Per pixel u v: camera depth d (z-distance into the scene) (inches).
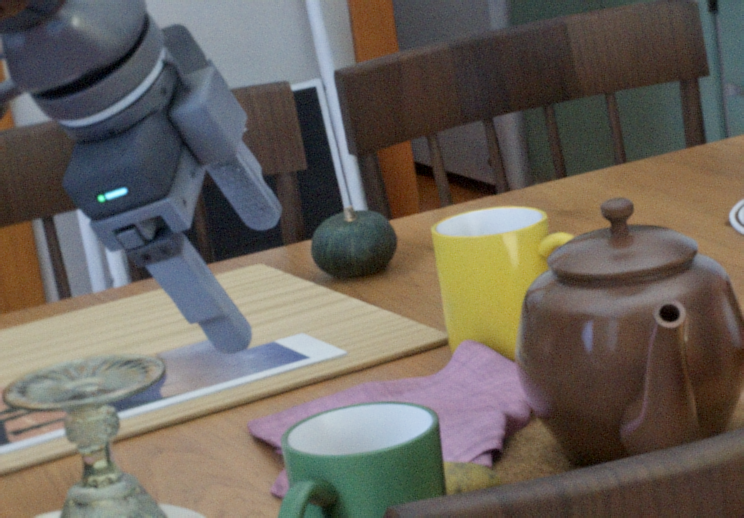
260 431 55.95
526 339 49.29
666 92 178.06
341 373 60.68
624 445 48.00
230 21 125.05
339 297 68.05
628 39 86.77
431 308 66.34
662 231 49.55
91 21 39.13
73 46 39.16
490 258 58.77
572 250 49.22
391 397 56.96
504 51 84.91
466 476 48.34
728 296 48.96
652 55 87.04
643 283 48.15
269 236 123.33
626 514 36.14
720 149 83.08
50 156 76.98
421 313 65.94
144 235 40.84
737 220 72.13
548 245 59.33
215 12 124.53
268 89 79.11
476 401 54.85
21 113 120.22
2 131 76.47
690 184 78.04
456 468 48.51
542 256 59.55
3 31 39.13
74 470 55.72
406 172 131.32
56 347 66.54
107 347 65.80
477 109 84.34
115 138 40.41
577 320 47.99
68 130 40.79
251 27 125.72
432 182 221.89
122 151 39.94
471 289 59.17
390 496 42.95
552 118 86.13
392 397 56.98
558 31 85.85
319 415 45.38
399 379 58.29
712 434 49.25
